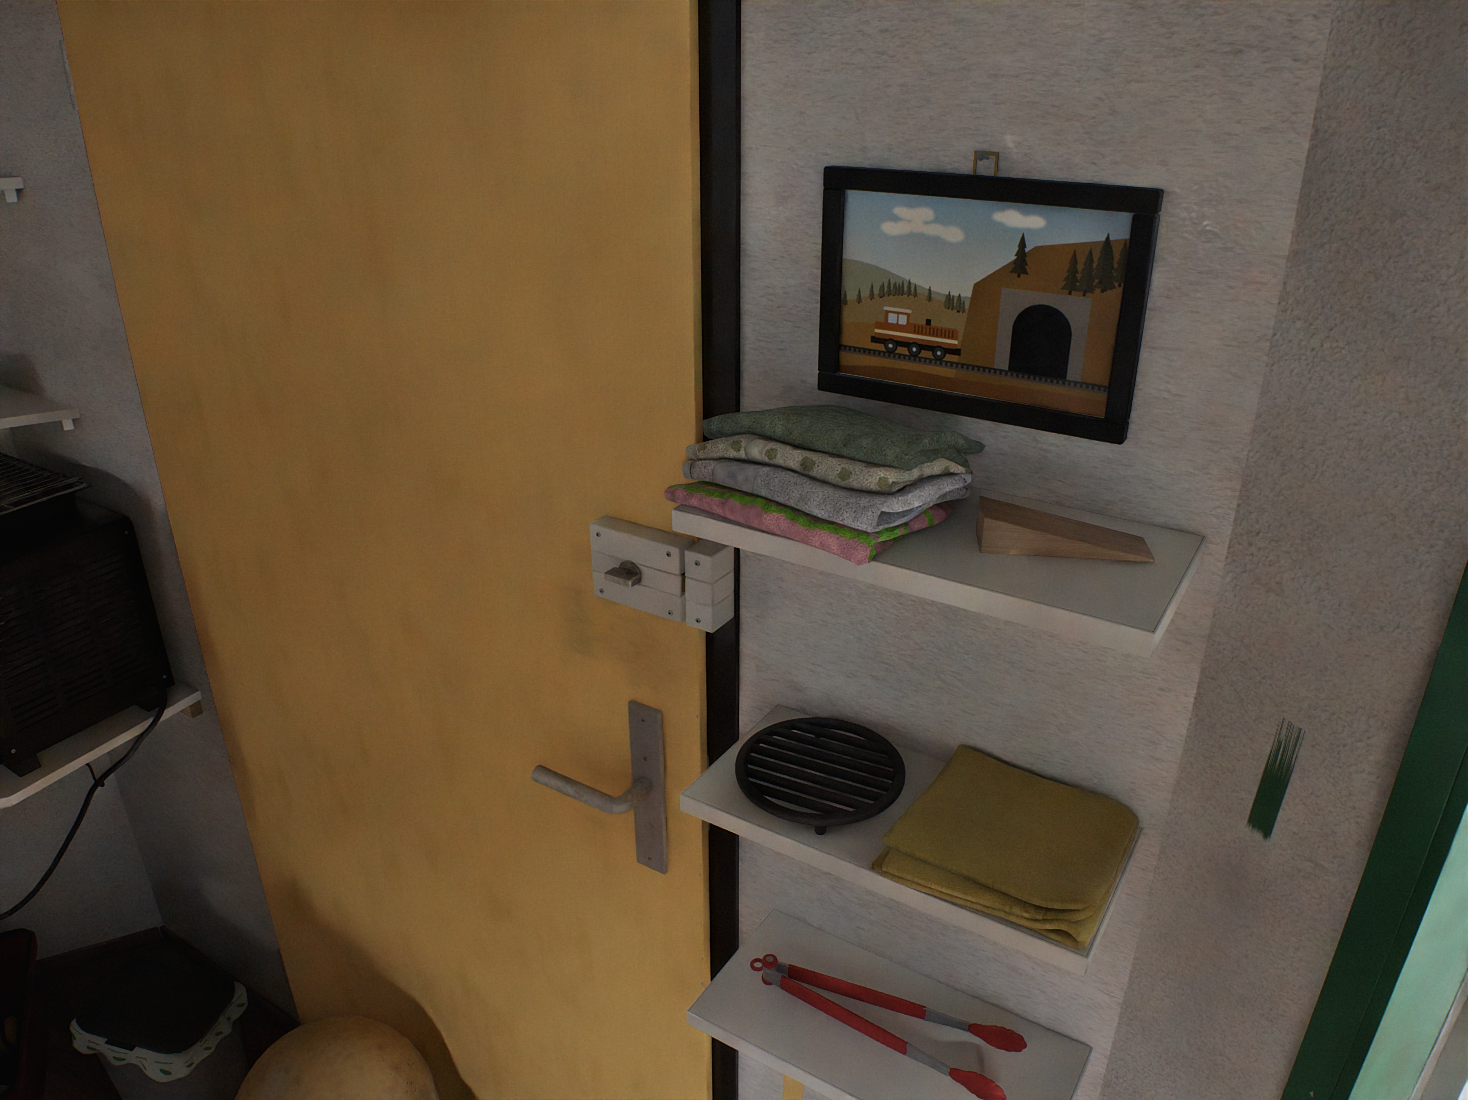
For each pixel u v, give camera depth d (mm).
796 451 770
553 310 989
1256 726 764
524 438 1071
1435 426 604
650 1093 1402
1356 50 599
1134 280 712
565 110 899
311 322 1190
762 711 1066
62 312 1547
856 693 992
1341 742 701
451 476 1154
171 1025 1805
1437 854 642
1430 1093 859
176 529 1538
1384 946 688
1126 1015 954
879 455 739
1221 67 650
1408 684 649
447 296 1057
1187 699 817
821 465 753
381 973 1711
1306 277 660
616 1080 1436
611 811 1116
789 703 1042
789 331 890
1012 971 1014
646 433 982
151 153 1242
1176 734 833
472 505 1153
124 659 1615
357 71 1012
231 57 1104
